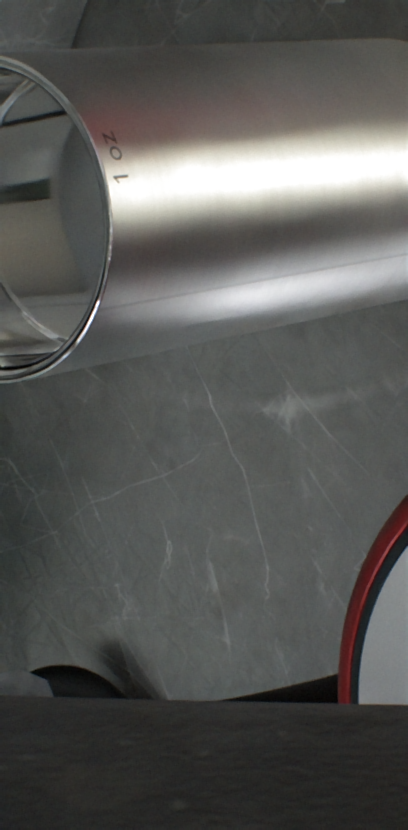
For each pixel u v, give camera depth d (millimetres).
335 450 398
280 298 328
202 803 50
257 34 393
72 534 444
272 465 408
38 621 455
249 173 310
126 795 51
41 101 318
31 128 321
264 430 407
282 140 318
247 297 320
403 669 249
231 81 317
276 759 53
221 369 411
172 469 424
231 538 417
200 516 421
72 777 52
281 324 345
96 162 286
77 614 447
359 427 393
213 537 420
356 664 254
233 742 54
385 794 51
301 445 403
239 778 52
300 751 53
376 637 251
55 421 441
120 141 290
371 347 389
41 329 325
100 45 417
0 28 400
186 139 301
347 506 398
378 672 251
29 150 322
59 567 448
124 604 438
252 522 413
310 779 52
